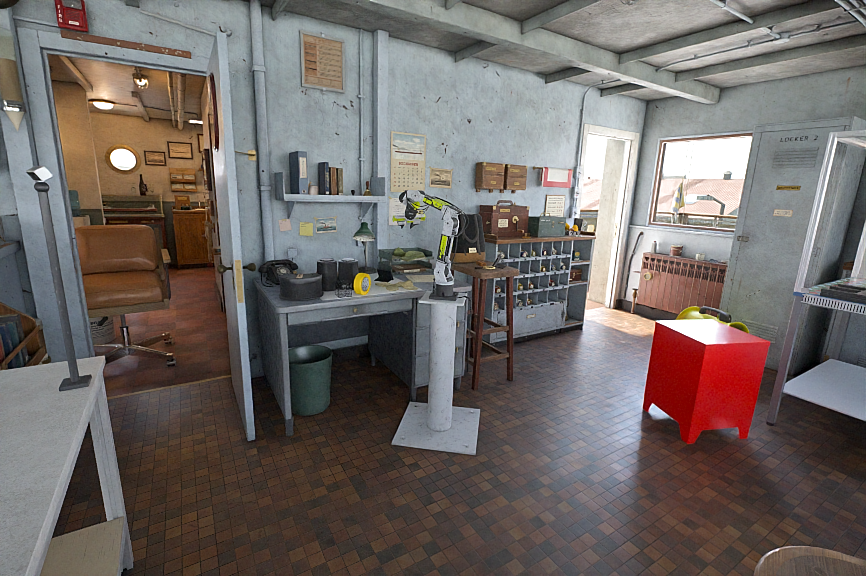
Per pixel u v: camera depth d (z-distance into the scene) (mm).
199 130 6437
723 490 1900
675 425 2438
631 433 2341
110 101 4871
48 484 727
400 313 2583
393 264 3087
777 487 1930
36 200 2029
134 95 4335
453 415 2444
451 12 2280
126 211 5989
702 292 4038
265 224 2628
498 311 3449
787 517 1746
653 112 4440
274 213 2708
